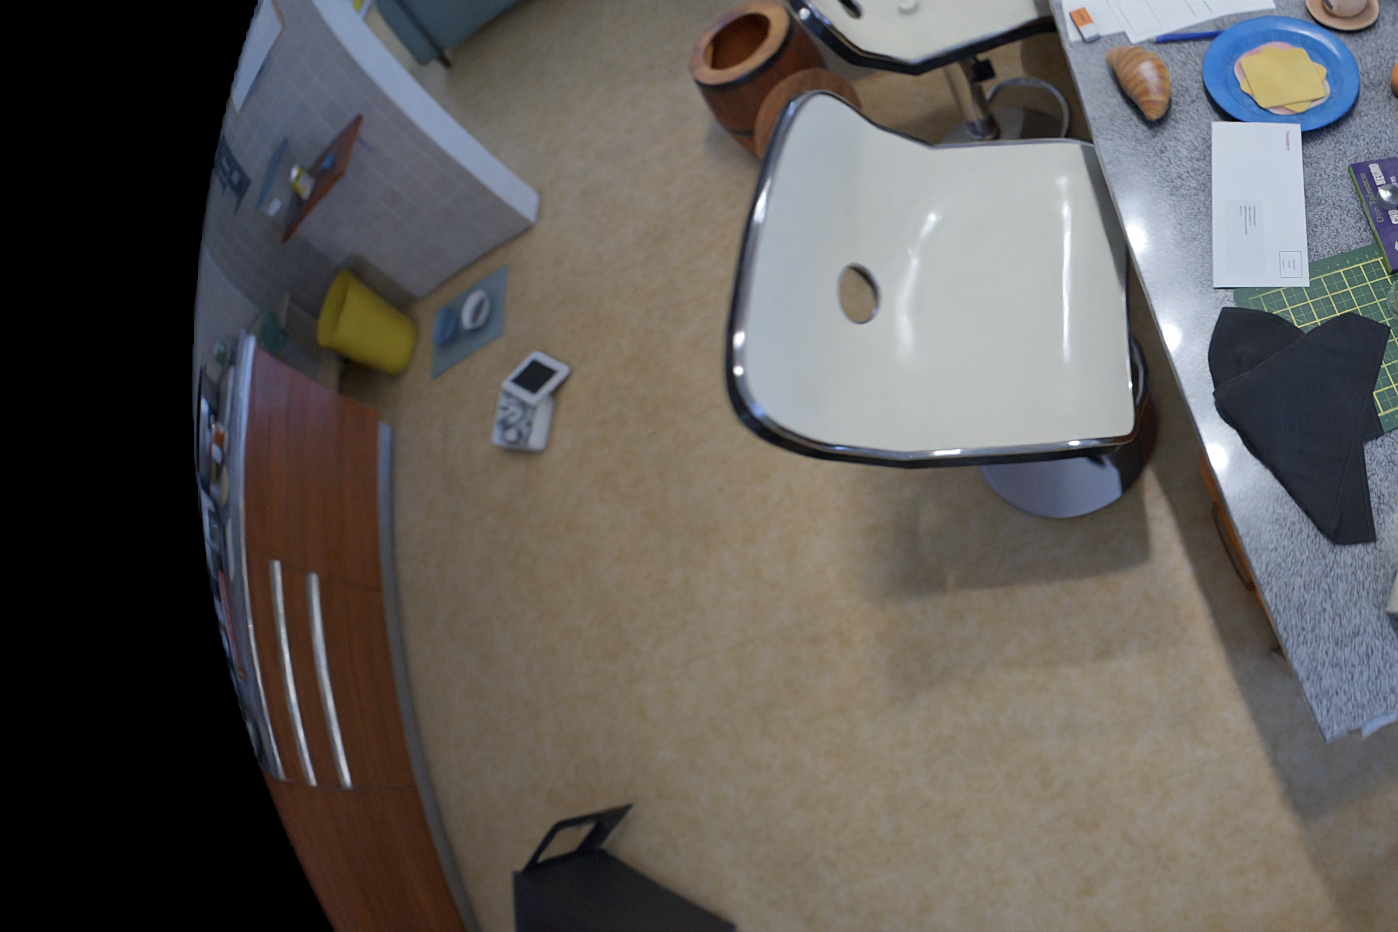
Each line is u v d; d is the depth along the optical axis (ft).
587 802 3.415
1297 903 4.391
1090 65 2.843
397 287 3.774
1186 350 2.507
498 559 3.786
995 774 4.333
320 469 2.362
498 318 4.377
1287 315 2.607
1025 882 4.113
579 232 4.848
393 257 3.511
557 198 4.884
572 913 2.387
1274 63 2.952
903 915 3.837
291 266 2.177
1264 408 2.395
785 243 2.390
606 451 4.368
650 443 4.491
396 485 3.543
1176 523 5.151
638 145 5.242
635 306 4.790
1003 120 5.898
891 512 4.776
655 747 3.765
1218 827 4.492
